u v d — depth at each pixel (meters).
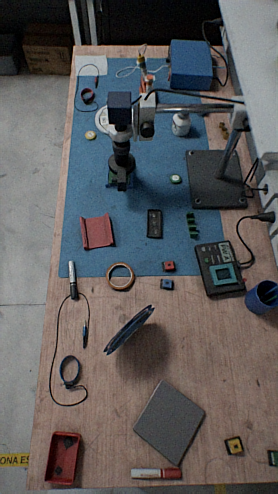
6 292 1.751
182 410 0.813
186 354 0.888
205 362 0.879
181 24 1.459
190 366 0.874
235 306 0.952
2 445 1.432
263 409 0.830
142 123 0.859
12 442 1.437
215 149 1.231
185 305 0.951
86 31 2.577
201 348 0.896
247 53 0.521
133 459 0.776
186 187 1.145
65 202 1.108
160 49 1.509
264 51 0.524
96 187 1.138
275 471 0.770
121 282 0.980
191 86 1.358
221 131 1.265
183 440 0.784
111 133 0.909
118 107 0.815
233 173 1.152
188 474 0.765
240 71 0.508
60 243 1.037
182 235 1.056
